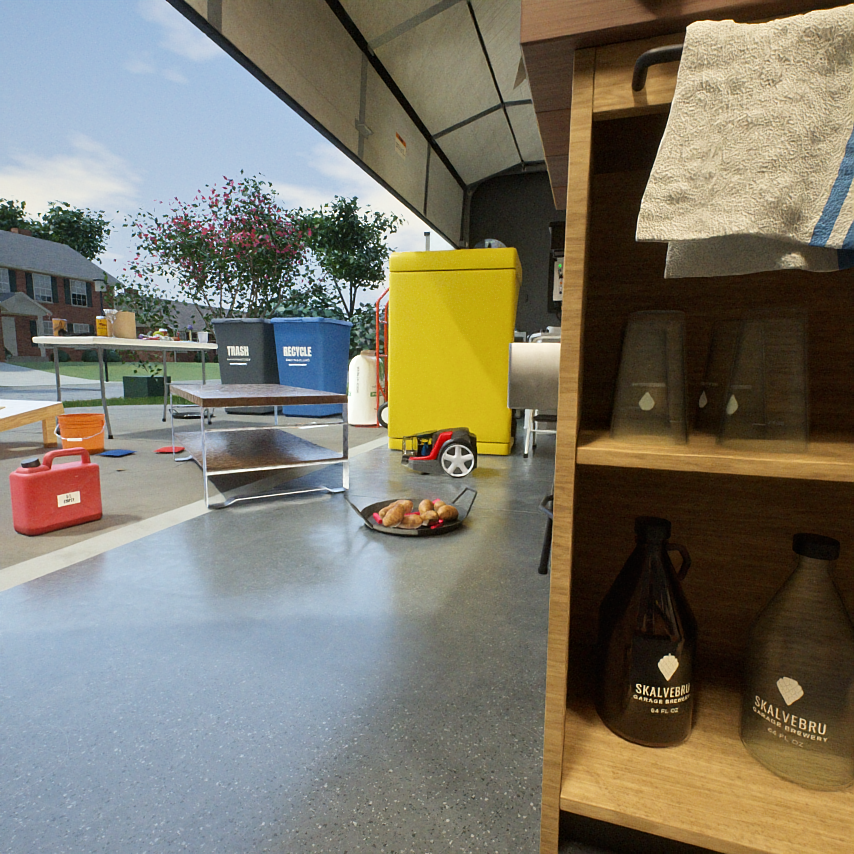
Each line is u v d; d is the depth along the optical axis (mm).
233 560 1531
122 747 793
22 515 1713
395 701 904
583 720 716
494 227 5811
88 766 757
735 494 816
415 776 742
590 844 641
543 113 625
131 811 683
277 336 5358
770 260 444
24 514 1707
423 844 639
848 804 589
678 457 522
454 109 3810
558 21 482
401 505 1810
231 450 2462
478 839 647
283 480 2564
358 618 1193
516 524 1905
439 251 3287
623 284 828
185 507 2076
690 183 429
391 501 2092
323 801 699
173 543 1668
